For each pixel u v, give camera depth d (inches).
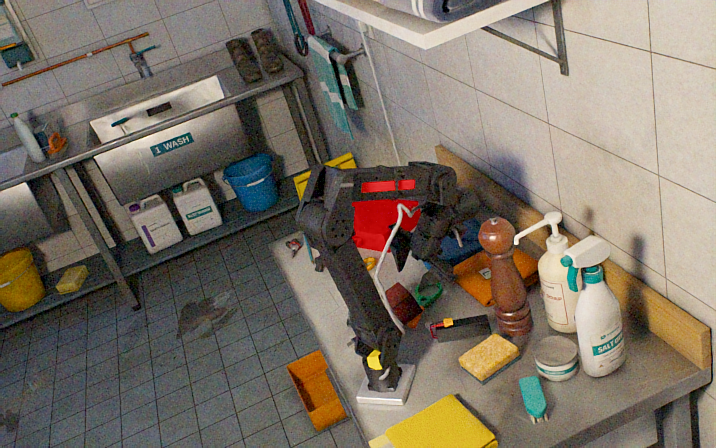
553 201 57.32
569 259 42.42
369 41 87.77
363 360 50.34
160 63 143.64
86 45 137.84
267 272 138.99
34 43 134.76
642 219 46.29
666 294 47.32
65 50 137.00
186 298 139.16
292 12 116.49
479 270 59.09
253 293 133.78
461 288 59.42
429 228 50.25
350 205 43.17
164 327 132.38
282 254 72.82
